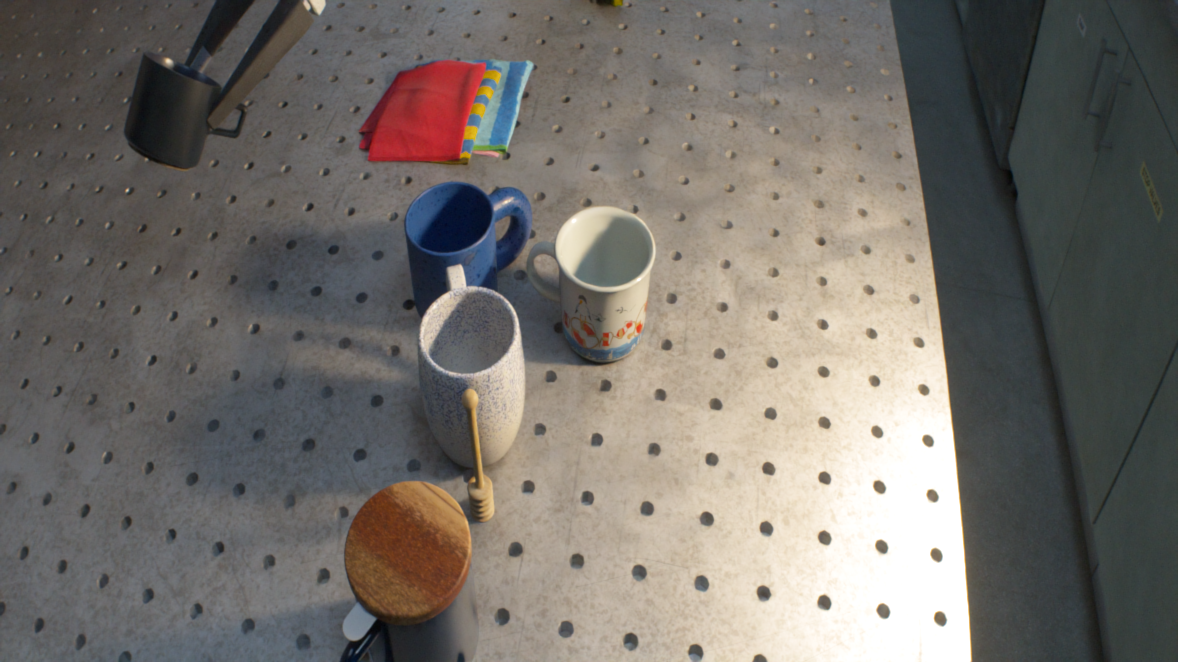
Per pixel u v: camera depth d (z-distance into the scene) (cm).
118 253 93.1
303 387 82.5
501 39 115.5
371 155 100.8
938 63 282.1
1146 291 148.4
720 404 82.3
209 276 90.7
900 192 99.0
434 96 103.3
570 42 114.2
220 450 78.4
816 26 118.4
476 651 68.4
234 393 82.0
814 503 76.0
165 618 68.9
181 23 120.6
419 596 59.2
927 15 300.0
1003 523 183.2
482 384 70.6
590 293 78.6
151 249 93.3
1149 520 141.4
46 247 94.1
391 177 99.1
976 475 190.2
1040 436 196.2
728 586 71.7
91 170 101.8
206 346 85.3
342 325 86.8
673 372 83.8
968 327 214.9
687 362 84.5
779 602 70.9
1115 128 163.2
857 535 74.2
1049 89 201.2
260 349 85.1
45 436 78.9
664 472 77.7
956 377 205.8
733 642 69.0
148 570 71.3
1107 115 160.9
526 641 69.0
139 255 92.8
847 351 85.5
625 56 112.5
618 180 98.7
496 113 103.4
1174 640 127.4
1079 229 181.9
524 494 76.4
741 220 95.5
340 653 68.0
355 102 107.2
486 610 70.4
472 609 64.2
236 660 67.2
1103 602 167.8
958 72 279.9
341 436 79.4
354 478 77.0
